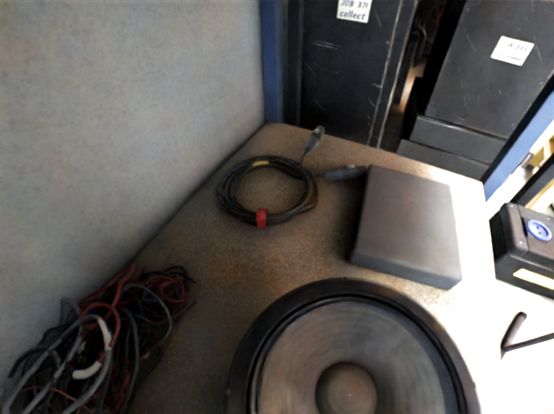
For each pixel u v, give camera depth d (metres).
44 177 0.216
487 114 0.577
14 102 0.173
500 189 0.720
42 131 0.202
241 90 0.496
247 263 0.353
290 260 0.355
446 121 0.670
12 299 0.212
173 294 0.318
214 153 0.489
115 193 0.306
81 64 0.213
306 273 0.340
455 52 0.522
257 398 0.165
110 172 0.289
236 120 0.520
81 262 0.283
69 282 0.273
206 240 0.381
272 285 0.329
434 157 0.741
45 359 0.192
